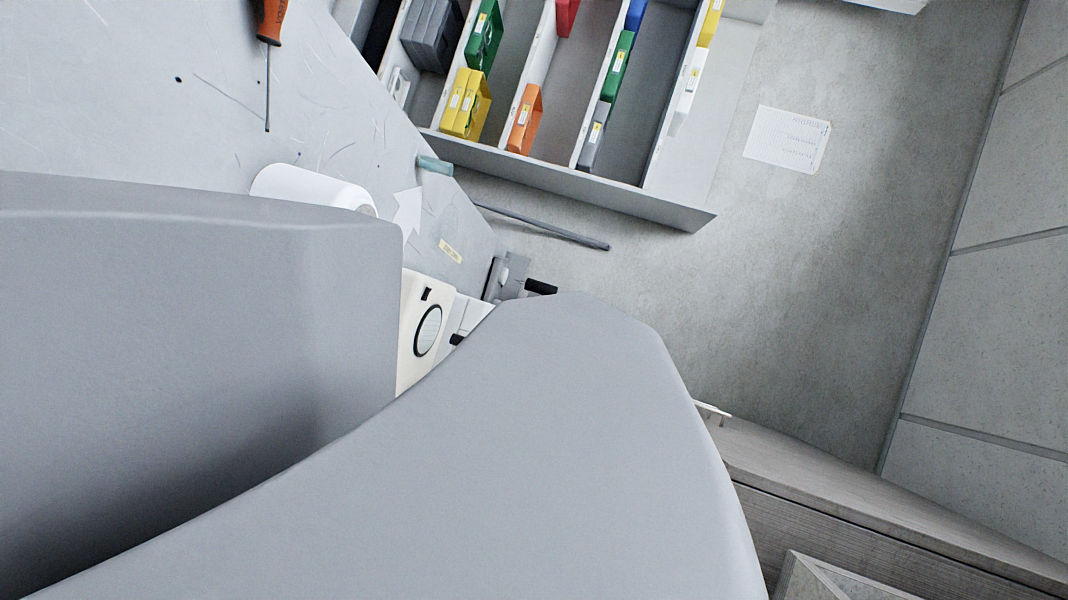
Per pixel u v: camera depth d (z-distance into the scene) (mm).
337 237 57
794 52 1430
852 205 1381
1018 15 1353
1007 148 1240
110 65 239
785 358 1379
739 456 594
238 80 316
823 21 1425
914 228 1356
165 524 54
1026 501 915
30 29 205
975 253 1233
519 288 1473
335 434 75
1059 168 1074
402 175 600
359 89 452
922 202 1357
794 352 1377
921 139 1368
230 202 52
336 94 421
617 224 1467
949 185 1351
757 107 1434
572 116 1502
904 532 486
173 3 259
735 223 1421
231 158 331
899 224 1361
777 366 1380
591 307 56
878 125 1386
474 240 1051
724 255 1420
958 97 1362
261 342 53
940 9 1384
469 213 946
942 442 1146
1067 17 1187
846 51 1411
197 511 57
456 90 1328
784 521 500
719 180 1436
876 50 1400
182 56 274
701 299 1420
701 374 1407
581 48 1512
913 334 1338
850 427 1345
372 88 473
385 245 71
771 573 498
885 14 1403
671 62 1471
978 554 476
